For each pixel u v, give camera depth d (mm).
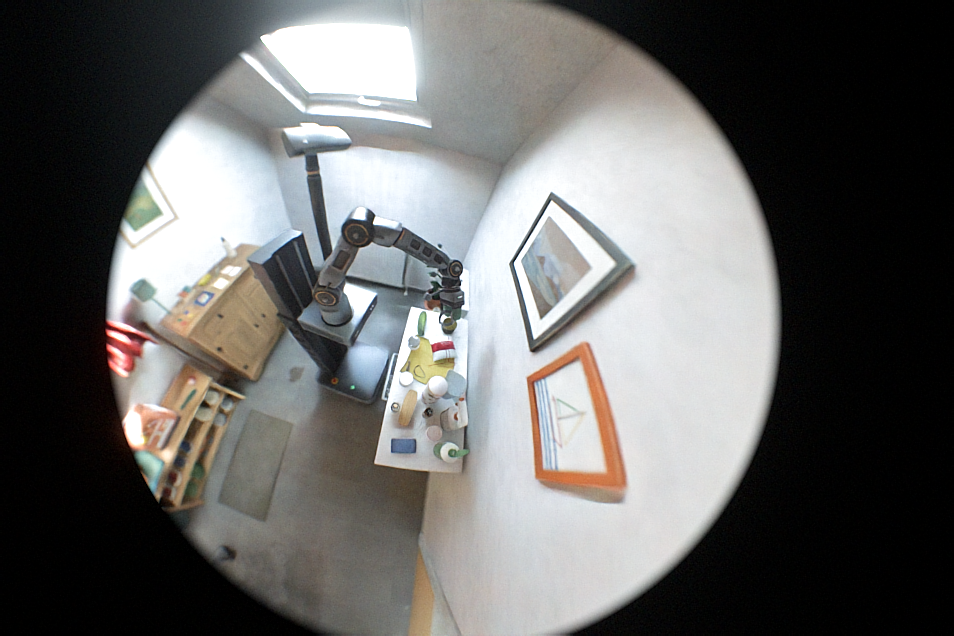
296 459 1015
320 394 1359
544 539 226
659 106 135
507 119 647
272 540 623
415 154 1128
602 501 175
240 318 1003
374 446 1252
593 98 286
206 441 745
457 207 1455
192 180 529
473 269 1399
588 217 344
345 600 522
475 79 455
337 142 395
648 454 147
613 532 135
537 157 620
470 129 806
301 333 773
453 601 337
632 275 233
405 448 640
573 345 345
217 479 692
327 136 367
